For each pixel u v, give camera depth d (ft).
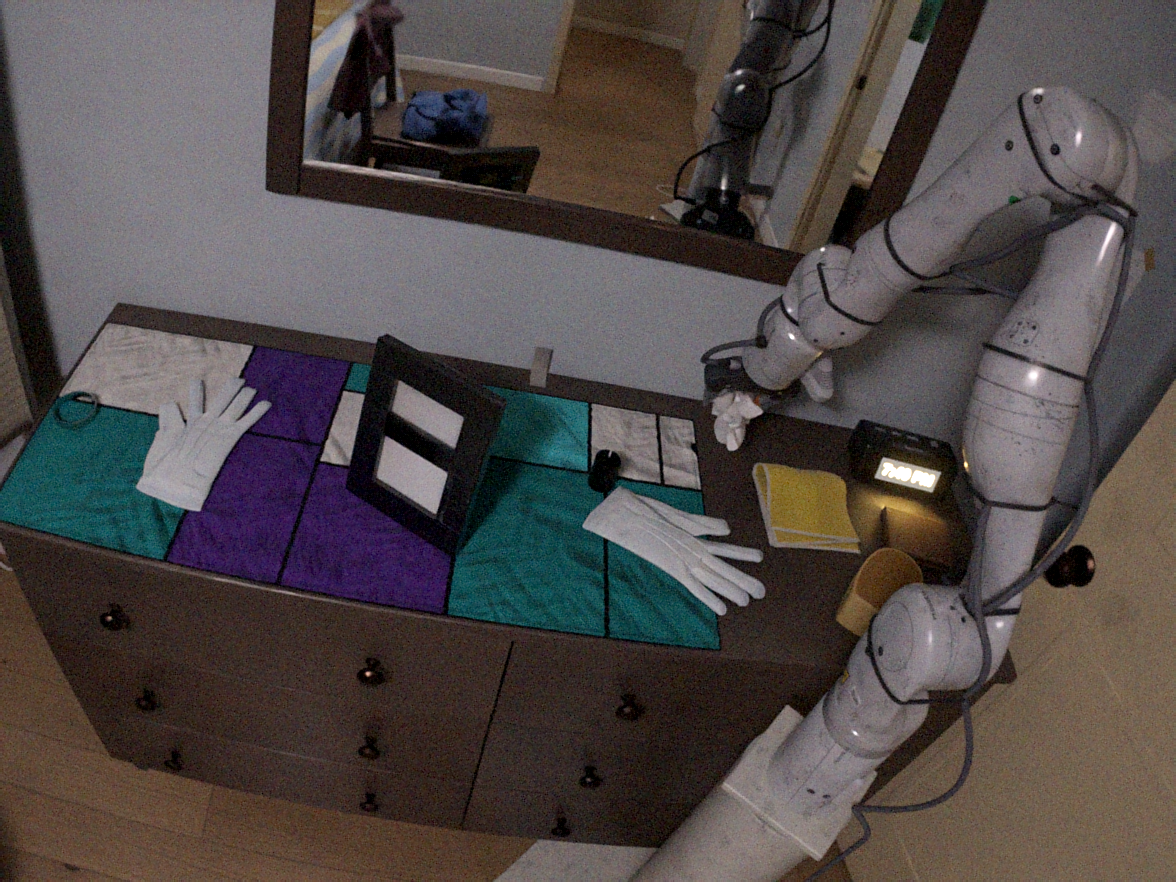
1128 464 3.263
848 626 3.408
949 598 2.106
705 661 3.212
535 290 3.971
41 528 2.856
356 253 3.833
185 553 2.973
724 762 3.929
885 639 2.194
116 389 3.498
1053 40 2.981
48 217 3.623
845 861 5.232
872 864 4.937
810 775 2.550
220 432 3.397
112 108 3.258
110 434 3.298
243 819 4.656
